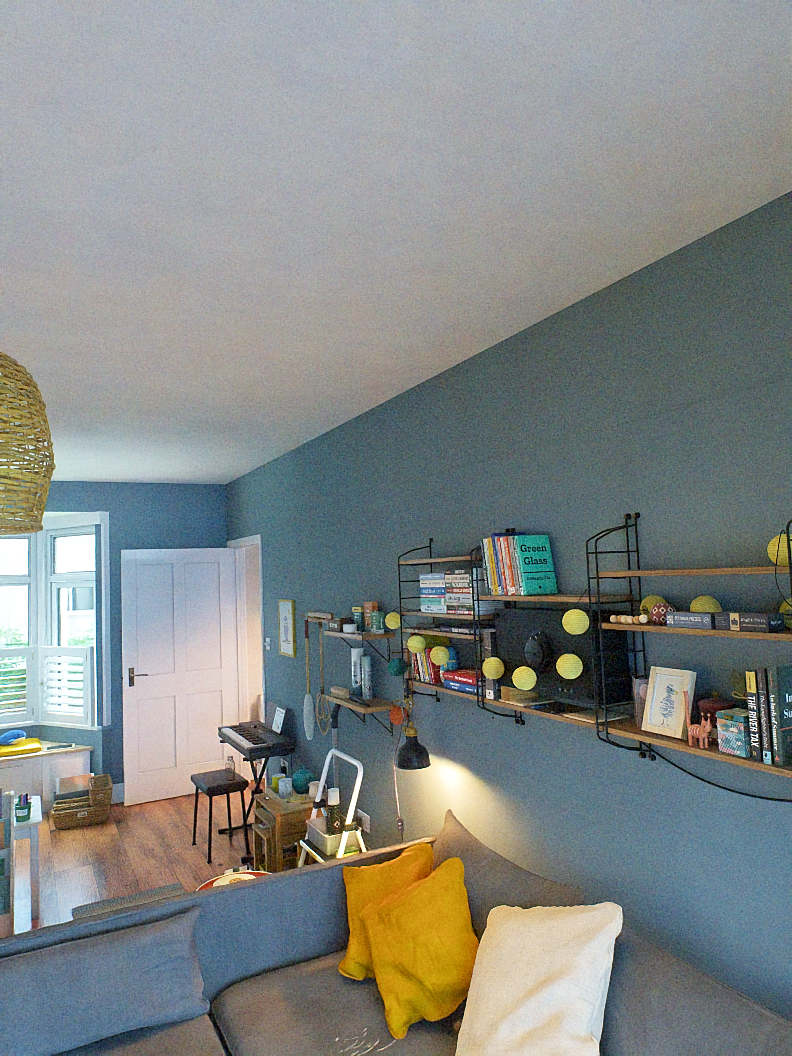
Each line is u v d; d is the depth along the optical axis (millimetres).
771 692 1555
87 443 4315
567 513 2370
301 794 4203
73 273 1965
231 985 2440
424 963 2100
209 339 2546
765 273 1735
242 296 2172
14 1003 2013
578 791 2326
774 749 1549
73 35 1117
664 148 1485
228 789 4547
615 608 2178
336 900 2637
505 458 2675
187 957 2254
